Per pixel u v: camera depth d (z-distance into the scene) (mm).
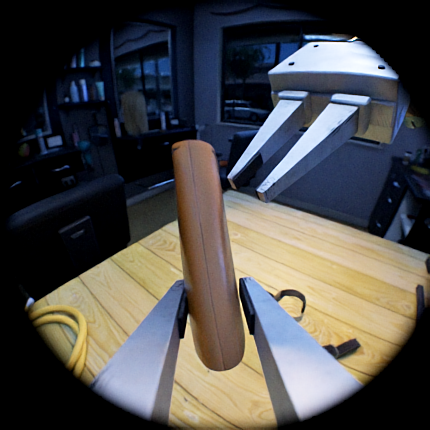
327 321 428
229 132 2612
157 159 2500
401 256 624
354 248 663
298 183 2379
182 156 82
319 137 128
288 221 806
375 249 659
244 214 844
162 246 644
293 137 2181
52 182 1577
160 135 2037
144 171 2395
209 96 2539
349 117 128
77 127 1518
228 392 306
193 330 86
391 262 599
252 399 296
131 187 2333
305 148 128
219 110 2610
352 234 737
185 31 2134
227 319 77
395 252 643
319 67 147
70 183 1710
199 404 287
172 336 64
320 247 665
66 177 1665
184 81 2434
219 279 78
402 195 1182
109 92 1725
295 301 478
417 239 912
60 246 593
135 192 2404
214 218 82
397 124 138
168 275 539
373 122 139
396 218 1252
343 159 1982
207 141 2878
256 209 887
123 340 376
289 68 166
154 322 68
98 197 658
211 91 2490
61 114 1463
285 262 599
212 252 79
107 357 341
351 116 129
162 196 2634
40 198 1525
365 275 552
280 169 127
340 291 503
